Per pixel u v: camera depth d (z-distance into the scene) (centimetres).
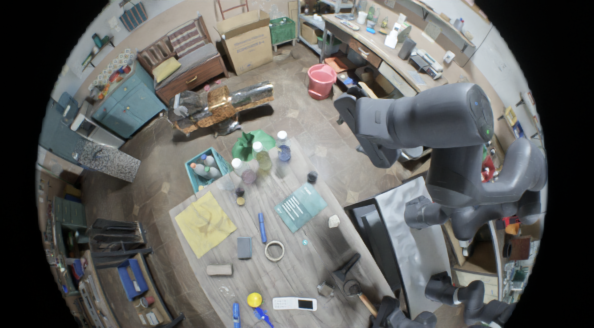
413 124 17.9
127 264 108.8
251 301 55.9
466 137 11.9
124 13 50.7
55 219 66.1
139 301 100.9
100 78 92.5
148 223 143.5
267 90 136.8
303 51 205.0
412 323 37.4
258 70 194.4
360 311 59.4
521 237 41.3
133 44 96.8
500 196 13.9
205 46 152.0
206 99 183.0
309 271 65.1
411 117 17.8
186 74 150.7
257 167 77.3
